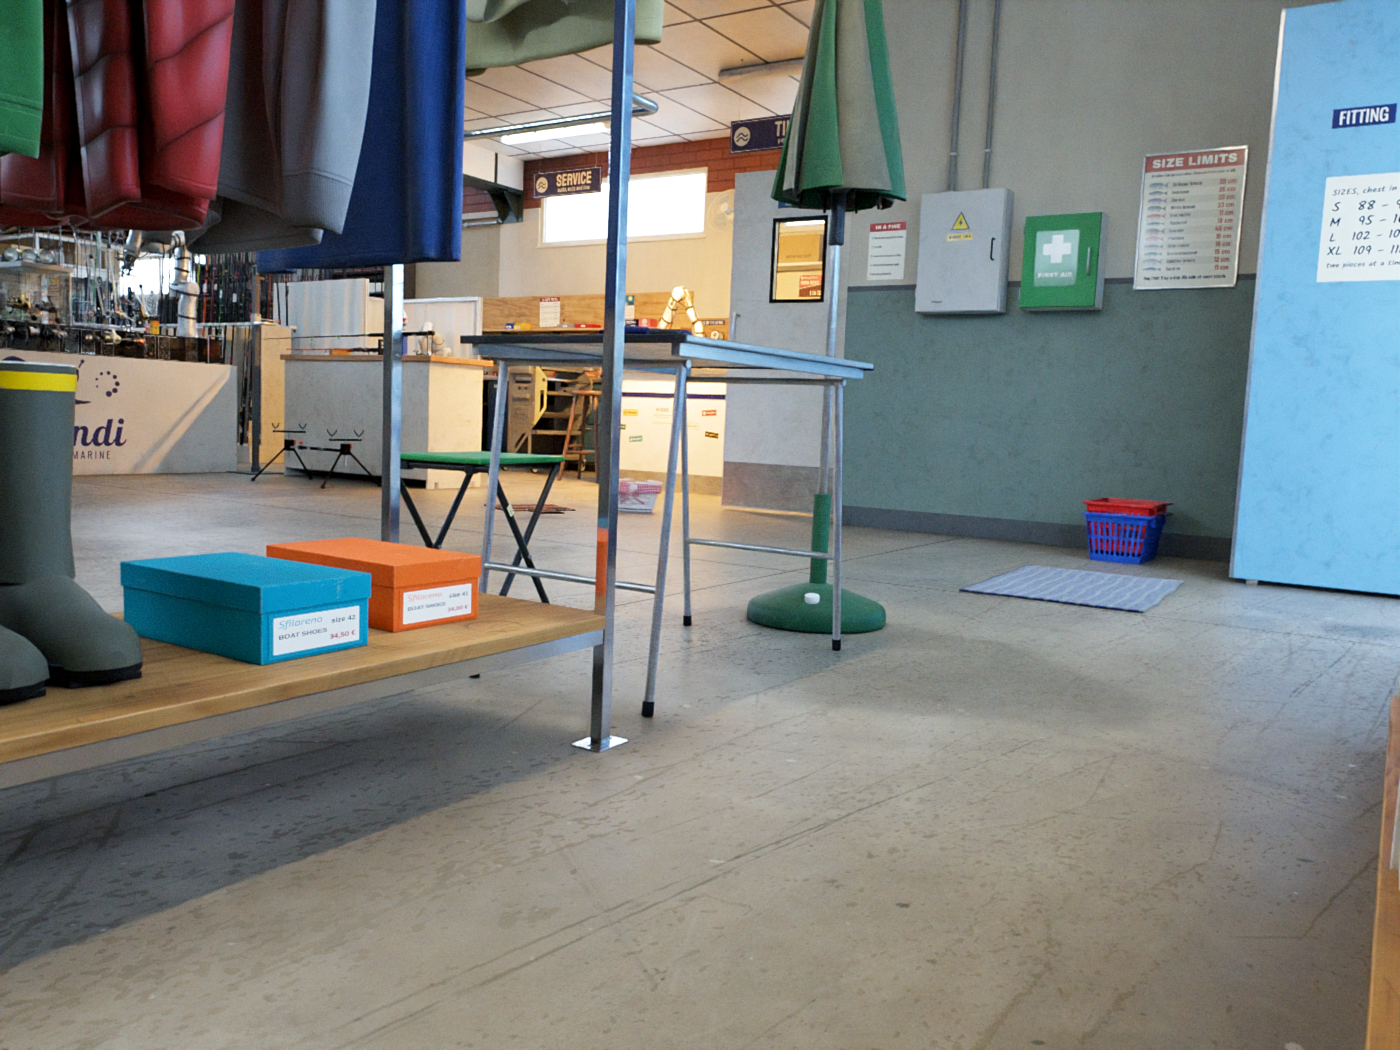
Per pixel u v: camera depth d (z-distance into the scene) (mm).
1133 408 5236
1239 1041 1010
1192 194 5030
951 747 1907
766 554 4576
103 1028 954
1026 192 5445
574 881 1295
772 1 6912
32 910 1165
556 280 11489
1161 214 5106
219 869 1286
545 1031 978
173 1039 942
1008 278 5520
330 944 1119
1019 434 5539
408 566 1602
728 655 2577
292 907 1197
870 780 1711
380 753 1740
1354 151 4001
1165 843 1497
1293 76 4091
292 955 1094
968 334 5649
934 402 5772
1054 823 1556
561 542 4690
